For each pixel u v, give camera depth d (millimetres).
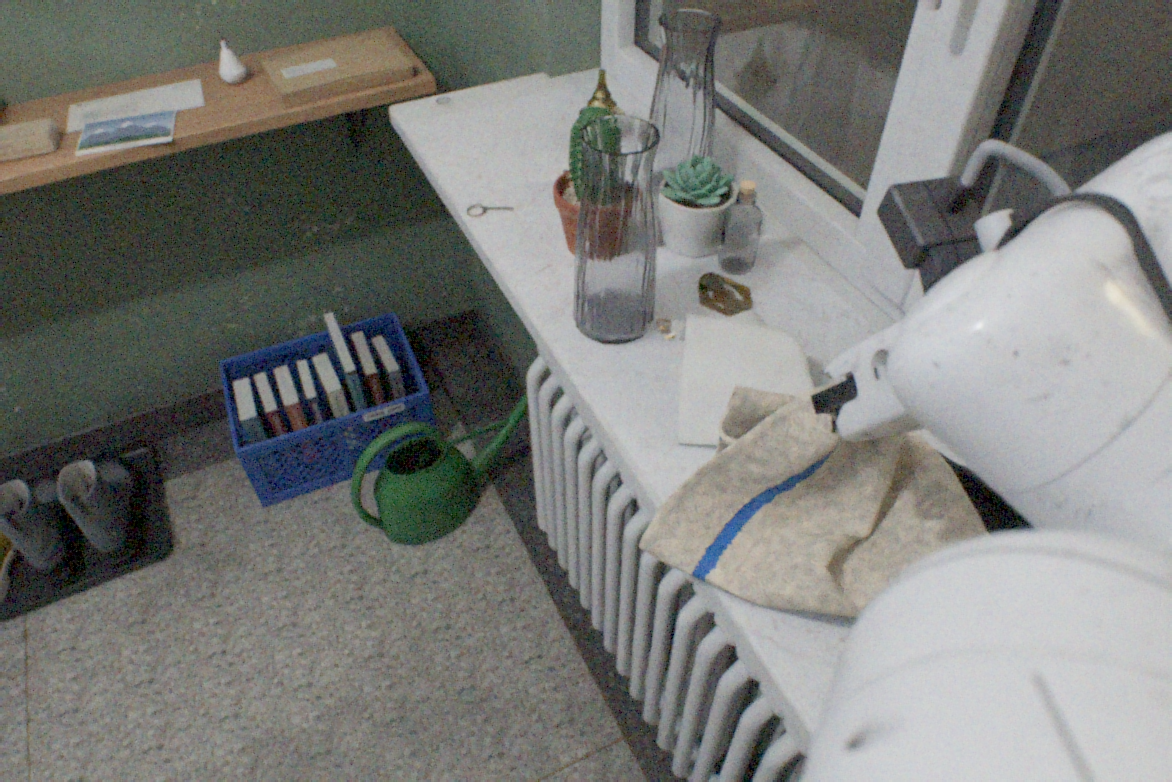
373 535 1750
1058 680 107
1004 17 564
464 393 2050
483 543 1736
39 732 1440
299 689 1506
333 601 1638
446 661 1548
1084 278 231
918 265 414
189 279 1719
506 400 2033
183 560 1704
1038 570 129
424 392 1776
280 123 1323
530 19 1185
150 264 1656
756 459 580
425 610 1624
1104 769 94
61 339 1671
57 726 1449
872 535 602
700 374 699
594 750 1429
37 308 1604
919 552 564
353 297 1944
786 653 559
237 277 1768
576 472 1207
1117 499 230
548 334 792
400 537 1708
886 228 427
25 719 1457
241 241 1717
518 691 1506
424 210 1876
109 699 1487
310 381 1793
